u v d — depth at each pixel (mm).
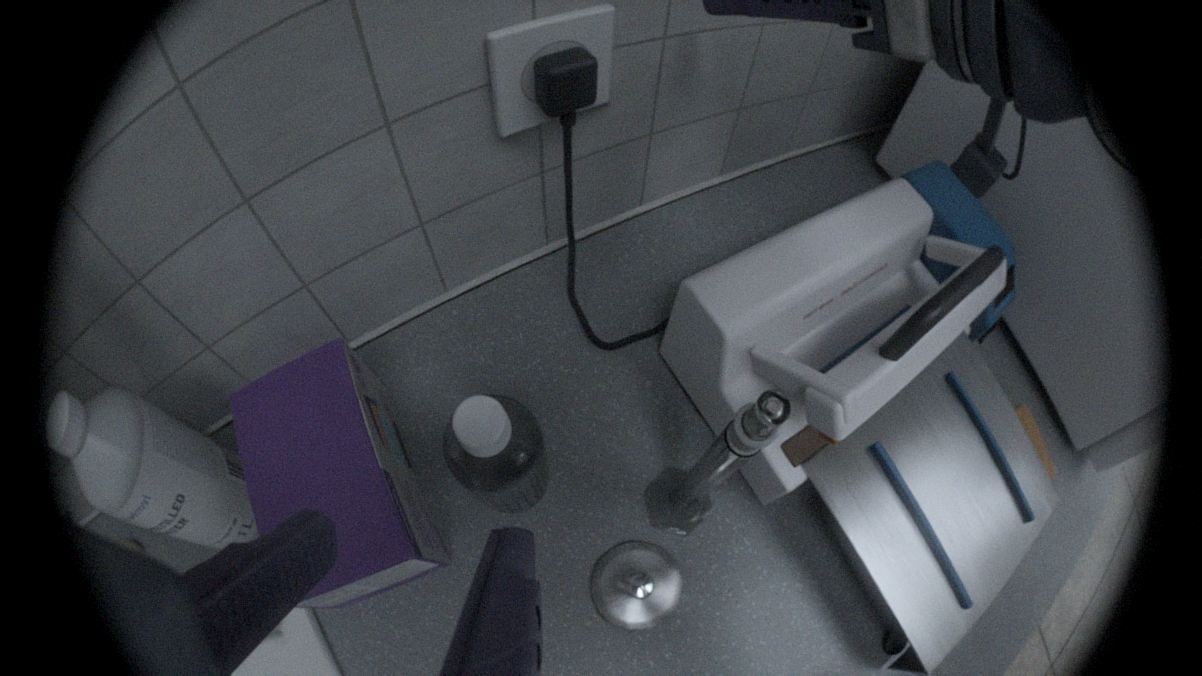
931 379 360
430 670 325
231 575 79
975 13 121
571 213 427
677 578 358
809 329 369
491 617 82
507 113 303
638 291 461
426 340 434
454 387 418
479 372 424
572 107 296
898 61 466
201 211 226
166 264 232
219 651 64
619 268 470
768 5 212
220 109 185
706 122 427
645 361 434
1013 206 377
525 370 427
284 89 204
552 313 449
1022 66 120
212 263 261
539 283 460
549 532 375
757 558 371
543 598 354
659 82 356
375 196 311
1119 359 301
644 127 396
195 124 180
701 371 366
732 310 316
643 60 328
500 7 237
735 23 328
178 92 156
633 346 439
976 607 284
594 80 285
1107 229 271
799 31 363
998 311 374
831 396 261
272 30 169
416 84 255
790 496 392
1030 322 414
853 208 360
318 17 180
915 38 151
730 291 322
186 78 154
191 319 281
